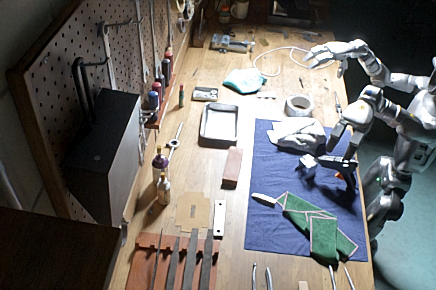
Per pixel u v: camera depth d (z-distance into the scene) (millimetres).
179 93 1548
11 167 528
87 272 347
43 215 385
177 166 1372
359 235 1216
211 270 1095
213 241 1162
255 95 1672
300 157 1437
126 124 708
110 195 674
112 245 369
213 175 1355
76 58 600
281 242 1185
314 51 1411
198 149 1434
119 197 761
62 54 582
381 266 2134
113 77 785
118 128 699
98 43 727
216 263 1112
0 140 492
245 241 1181
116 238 375
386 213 1561
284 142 1460
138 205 1247
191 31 1951
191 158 1402
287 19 2085
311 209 1268
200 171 1363
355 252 1172
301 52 1937
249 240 1184
